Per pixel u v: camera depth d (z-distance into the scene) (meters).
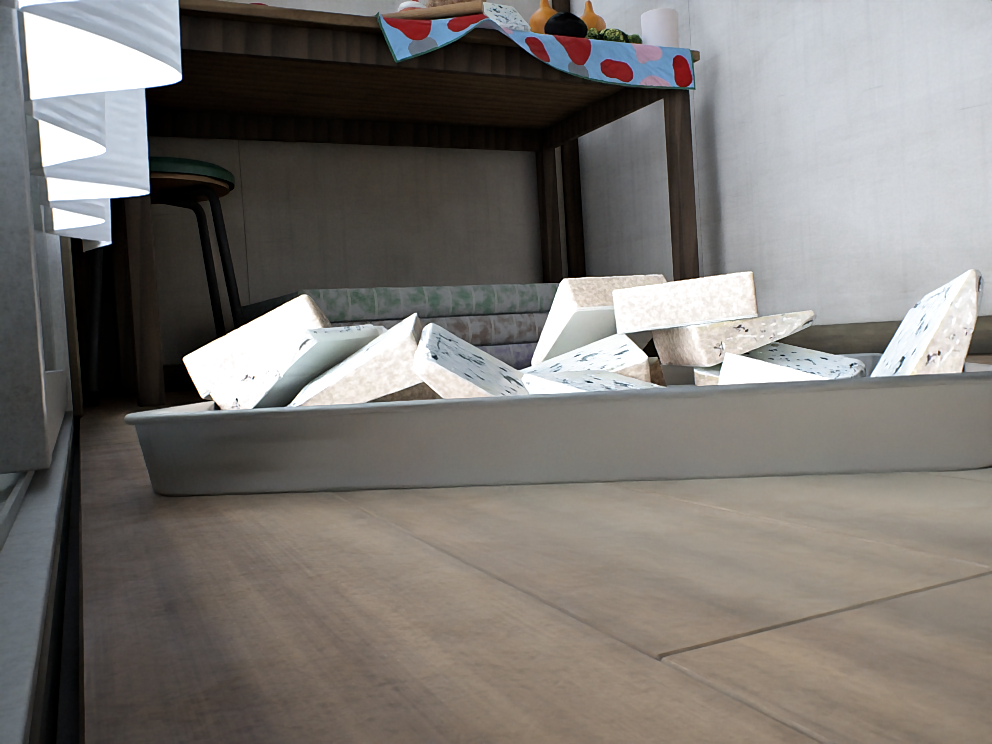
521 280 2.500
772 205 1.877
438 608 0.236
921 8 1.523
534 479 0.425
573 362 0.585
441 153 2.395
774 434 0.403
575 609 0.228
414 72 1.886
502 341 1.834
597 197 2.494
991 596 0.217
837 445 0.399
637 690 0.174
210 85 1.887
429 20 1.634
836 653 0.186
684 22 2.097
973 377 0.380
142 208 1.457
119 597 0.267
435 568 0.279
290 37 1.571
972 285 0.458
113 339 2.036
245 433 0.446
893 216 1.604
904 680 0.170
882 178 1.620
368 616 0.233
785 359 0.599
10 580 0.253
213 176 1.708
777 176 1.858
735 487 0.387
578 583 0.252
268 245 2.198
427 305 1.752
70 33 0.552
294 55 1.574
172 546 0.337
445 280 2.401
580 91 2.111
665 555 0.277
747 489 0.380
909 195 1.571
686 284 0.562
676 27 1.928
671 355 0.618
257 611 0.244
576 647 0.200
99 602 0.263
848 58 1.671
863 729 0.151
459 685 0.182
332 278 2.268
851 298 1.704
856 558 0.260
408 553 0.301
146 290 1.460
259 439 0.446
